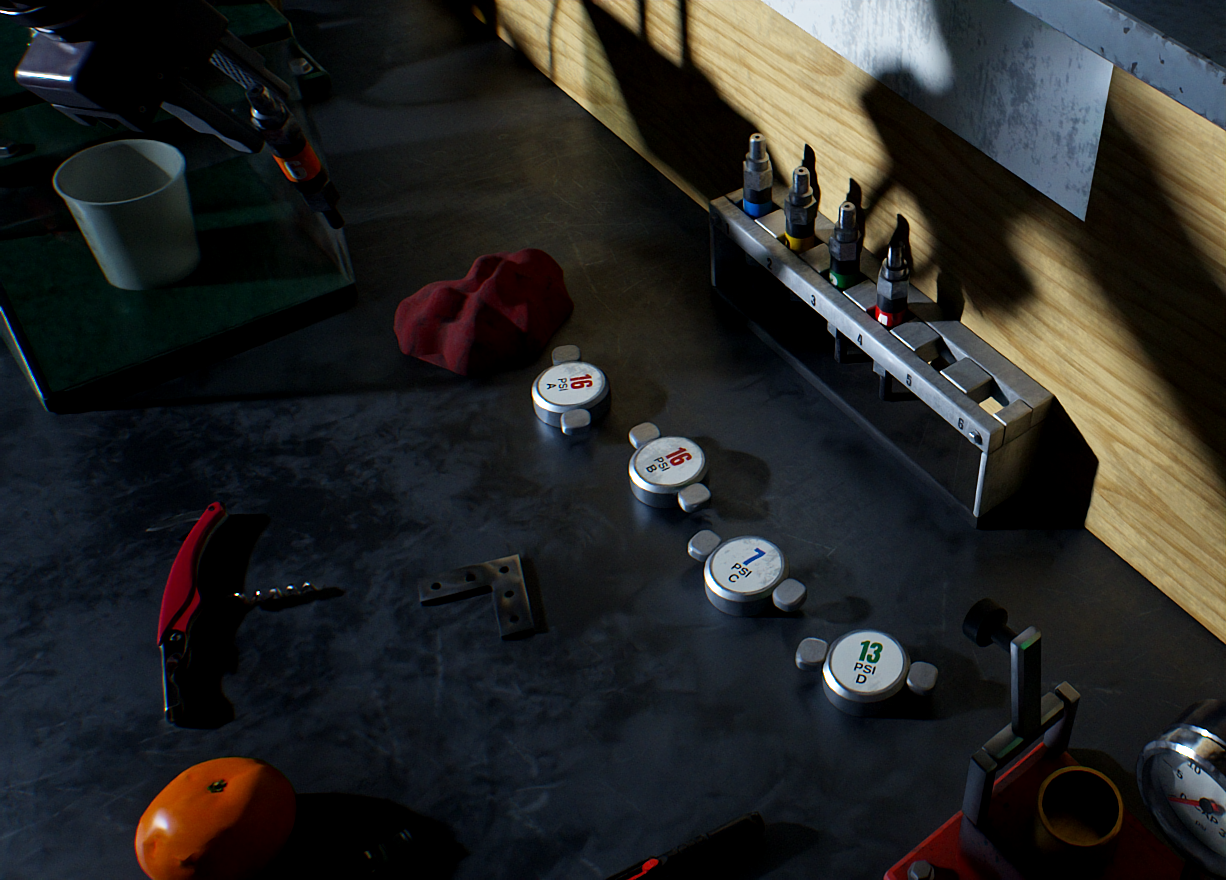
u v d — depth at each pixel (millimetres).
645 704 795
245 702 760
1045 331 891
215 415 918
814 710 807
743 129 1067
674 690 805
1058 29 458
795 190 968
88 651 770
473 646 809
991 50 821
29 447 875
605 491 914
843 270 961
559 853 719
